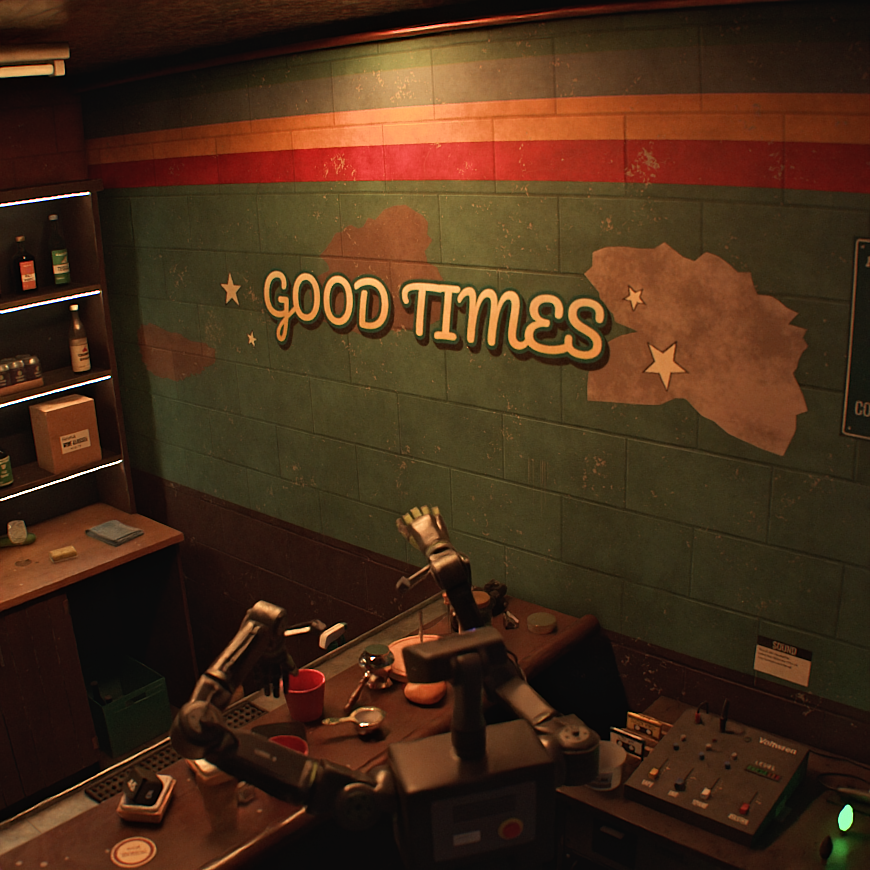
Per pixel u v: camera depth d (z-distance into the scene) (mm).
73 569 3614
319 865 2422
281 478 3588
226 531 3933
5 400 3607
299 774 1744
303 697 2307
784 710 2405
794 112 2004
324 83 2931
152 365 3995
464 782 1707
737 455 2328
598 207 2412
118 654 4366
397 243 2902
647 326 2408
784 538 2294
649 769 2269
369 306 3050
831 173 1987
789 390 2192
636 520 2581
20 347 3890
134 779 1987
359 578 3432
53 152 3847
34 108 3742
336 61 2874
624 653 2720
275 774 1727
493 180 2607
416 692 2382
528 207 2554
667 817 2167
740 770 2206
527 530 2850
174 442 4029
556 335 2602
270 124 3143
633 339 2445
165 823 1984
